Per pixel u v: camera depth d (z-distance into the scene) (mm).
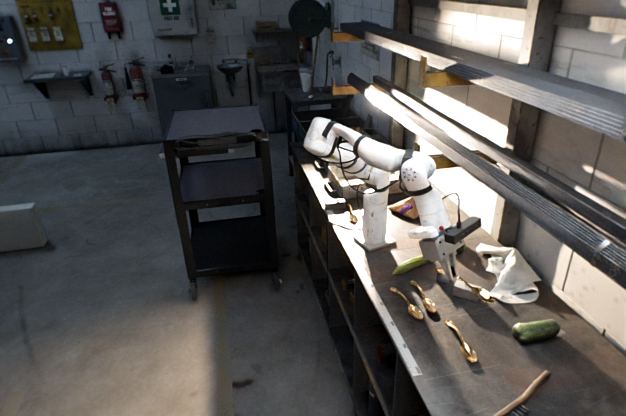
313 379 2372
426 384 1224
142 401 2272
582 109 966
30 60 5075
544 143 1668
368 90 2431
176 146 2515
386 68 3105
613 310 1449
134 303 2952
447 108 2344
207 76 5123
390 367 1752
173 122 2846
